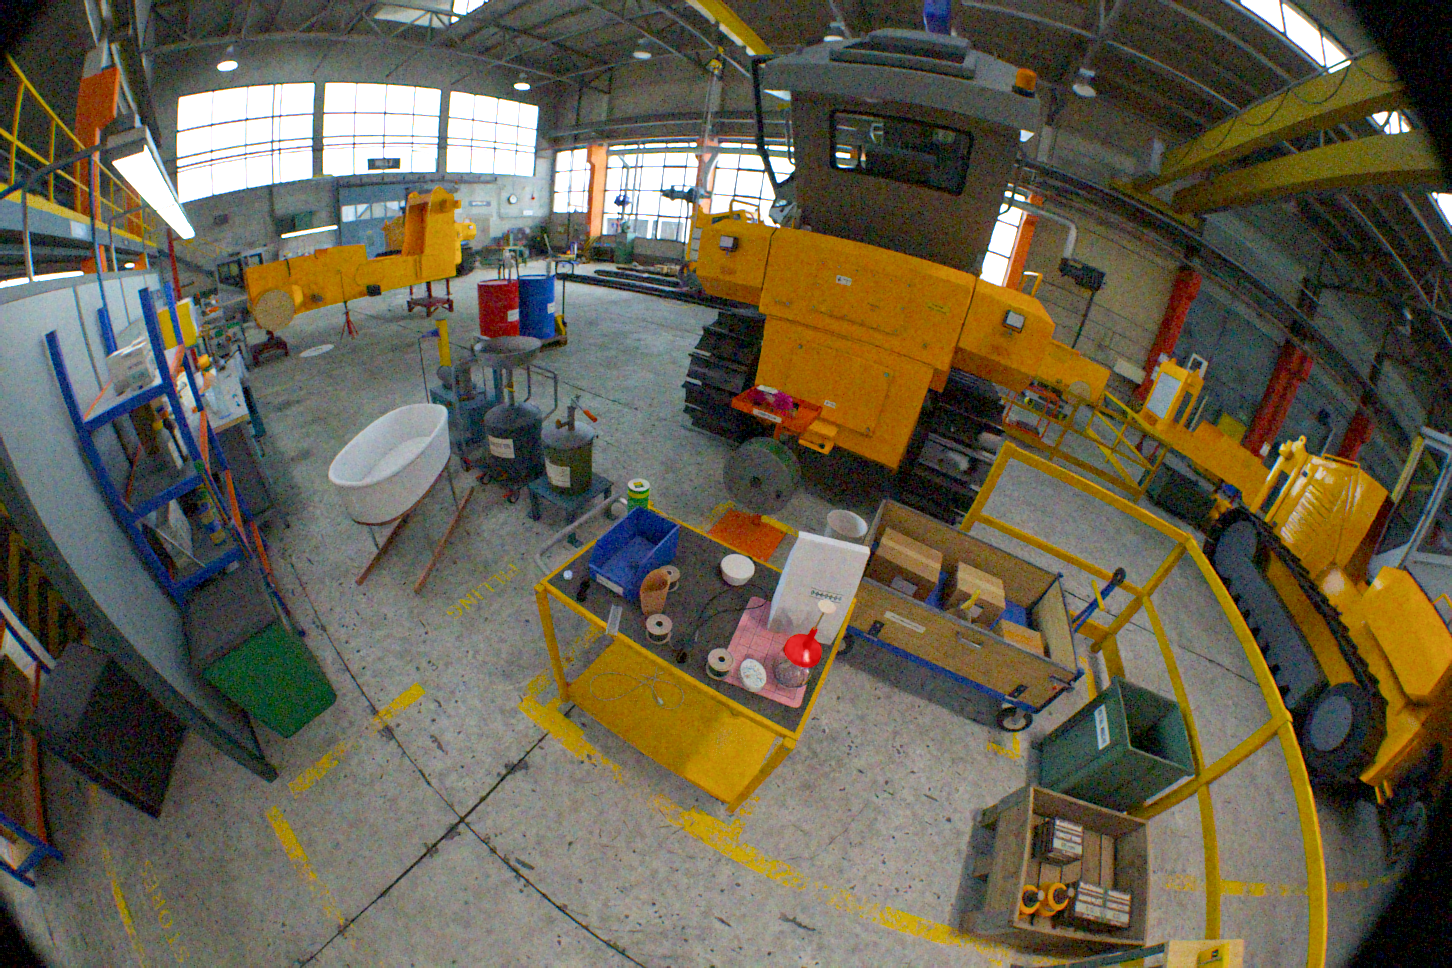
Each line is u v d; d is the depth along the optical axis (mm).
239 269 6975
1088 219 8128
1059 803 1023
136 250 2934
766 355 2805
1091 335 9671
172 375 764
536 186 17308
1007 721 1583
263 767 880
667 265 14632
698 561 1265
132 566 639
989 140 1529
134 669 446
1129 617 1799
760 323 3190
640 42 8248
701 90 12415
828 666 990
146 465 869
